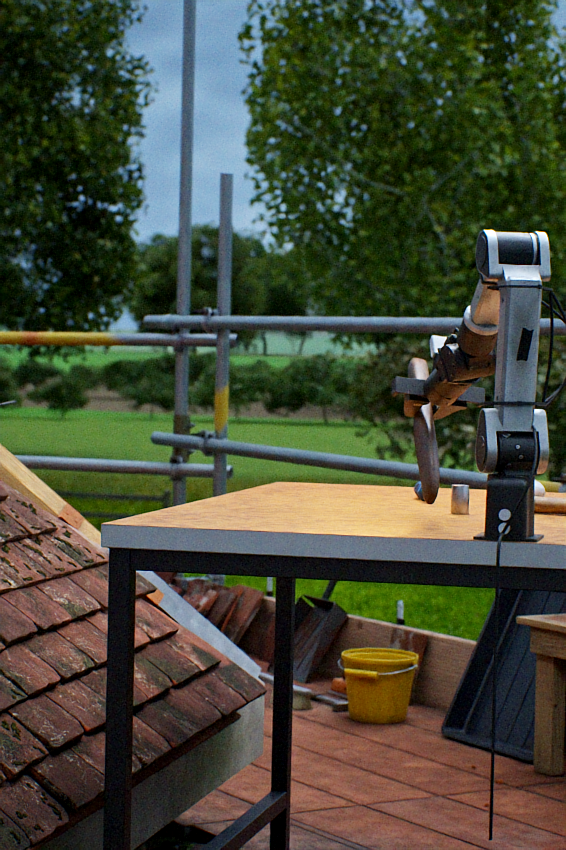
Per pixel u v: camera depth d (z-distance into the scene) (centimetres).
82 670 358.3
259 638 706.8
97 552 415.6
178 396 787.3
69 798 315.5
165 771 382.0
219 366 761.3
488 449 292.8
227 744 424.1
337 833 465.5
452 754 557.3
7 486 412.1
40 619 363.0
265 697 634.7
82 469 791.9
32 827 302.0
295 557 299.0
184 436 773.8
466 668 584.8
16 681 334.8
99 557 413.1
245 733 438.0
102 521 3994.0
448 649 623.2
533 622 532.9
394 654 613.6
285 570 299.4
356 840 459.3
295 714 608.4
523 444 294.3
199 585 742.0
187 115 783.3
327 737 575.6
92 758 334.5
